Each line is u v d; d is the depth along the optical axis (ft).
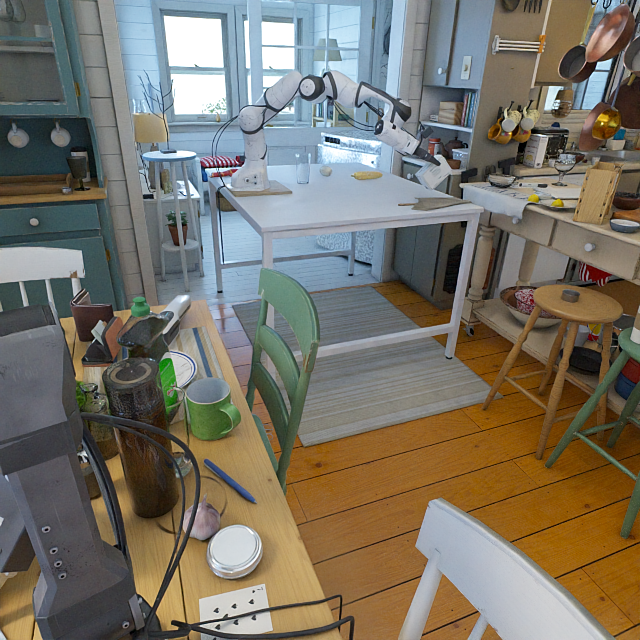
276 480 2.658
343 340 9.041
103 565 1.422
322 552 5.027
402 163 10.526
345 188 8.297
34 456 1.198
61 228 7.367
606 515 5.531
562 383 5.984
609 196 5.698
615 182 6.043
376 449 6.437
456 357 8.572
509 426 6.922
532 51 8.339
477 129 8.630
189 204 10.811
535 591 1.603
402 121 6.850
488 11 7.871
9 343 1.207
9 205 7.035
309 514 5.460
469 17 8.301
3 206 7.013
